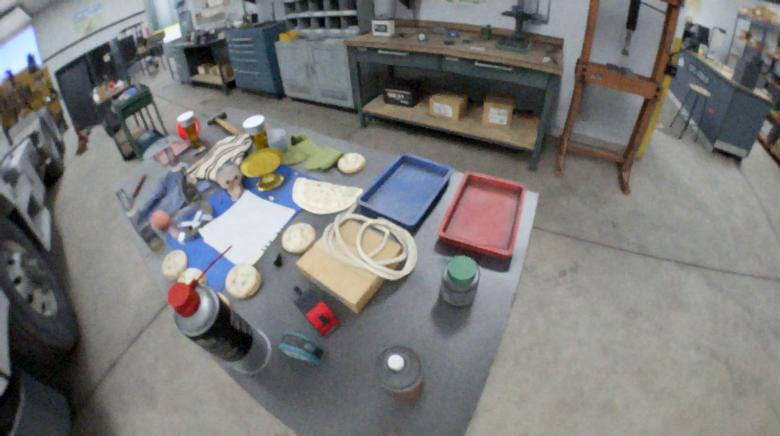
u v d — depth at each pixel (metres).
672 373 0.803
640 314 1.146
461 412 0.349
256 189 0.809
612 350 1.019
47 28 4.672
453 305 0.531
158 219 0.602
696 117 2.859
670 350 0.914
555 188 2.069
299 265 0.547
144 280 1.199
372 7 2.814
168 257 0.531
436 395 0.377
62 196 1.620
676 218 1.691
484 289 0.560
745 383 0.515
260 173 0.756
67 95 2.707
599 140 2.499
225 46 4.324
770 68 2.541
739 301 0.964
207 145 1.027
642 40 1.871
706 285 1.162
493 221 0.716
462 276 0.490
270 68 3.172
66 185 1.796
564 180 2.143
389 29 2.327
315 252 0.578
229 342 0.315
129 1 9.519
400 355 0.297
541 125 2.020
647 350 0.961
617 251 1.534
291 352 0.384
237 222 0.688
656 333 1.024
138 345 0.828
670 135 2.755
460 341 0.465
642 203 1.868
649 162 2.312
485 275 0.589
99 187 1.876
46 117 1.880
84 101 3.018
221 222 0.680
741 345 0.722
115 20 9.076
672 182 2.046
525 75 1.877
